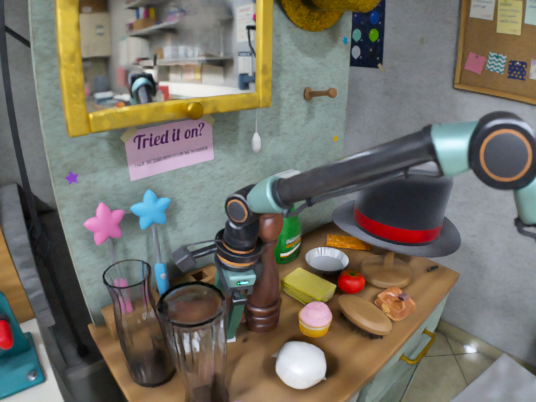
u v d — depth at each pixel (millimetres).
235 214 425
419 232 612
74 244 512
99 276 561
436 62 1312
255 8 491
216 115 619
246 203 414
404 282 711
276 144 748
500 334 1372
